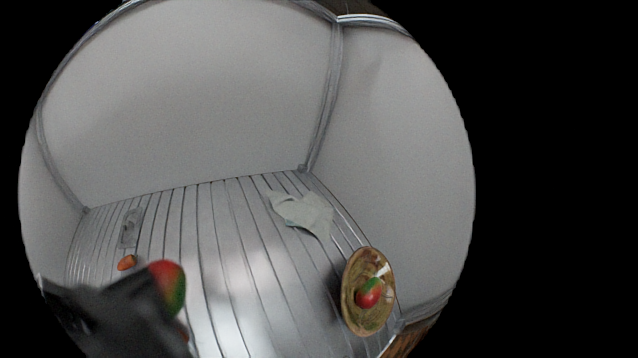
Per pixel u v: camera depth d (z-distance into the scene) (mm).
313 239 300
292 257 265
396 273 122
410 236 108
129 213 314
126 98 150
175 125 278
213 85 231
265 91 277
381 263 158
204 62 173
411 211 115
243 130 361
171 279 97
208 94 247
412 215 111
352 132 281
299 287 207
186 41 107
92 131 135
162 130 271
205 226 325
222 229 322
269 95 289
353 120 258
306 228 310
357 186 316
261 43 154
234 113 311
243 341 117
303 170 531
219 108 287
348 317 90
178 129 290
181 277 110
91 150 167
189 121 286
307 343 97
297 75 243
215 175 459
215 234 309
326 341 89
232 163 443
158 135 276
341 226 326
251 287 213
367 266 180
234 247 285
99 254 174
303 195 434
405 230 130
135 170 314
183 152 349
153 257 233
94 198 275
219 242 304
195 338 109
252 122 347
